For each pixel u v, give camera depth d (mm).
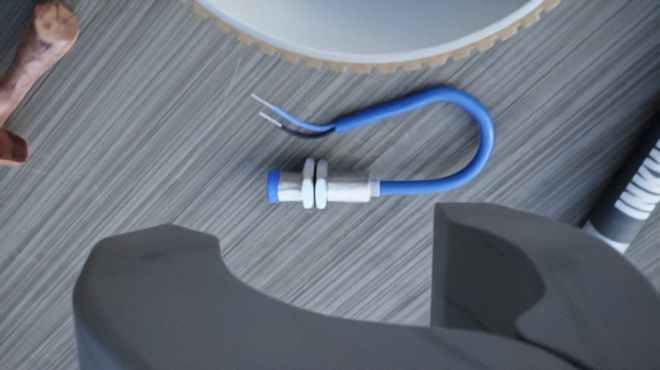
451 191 338
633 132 318
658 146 305
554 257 154
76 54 322
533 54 307
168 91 327
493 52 308
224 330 131
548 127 320
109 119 335
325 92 321
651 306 137
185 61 320
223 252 362
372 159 334
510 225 176
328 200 327
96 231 362
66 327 391
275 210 349
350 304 370
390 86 318
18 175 352
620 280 145
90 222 360
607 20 298
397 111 317
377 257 356
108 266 163
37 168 349
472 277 178
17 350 400
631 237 324
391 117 324
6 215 362
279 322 133
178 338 129
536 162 328
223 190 347
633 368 121
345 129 323
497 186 335
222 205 350
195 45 316
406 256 355
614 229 321
